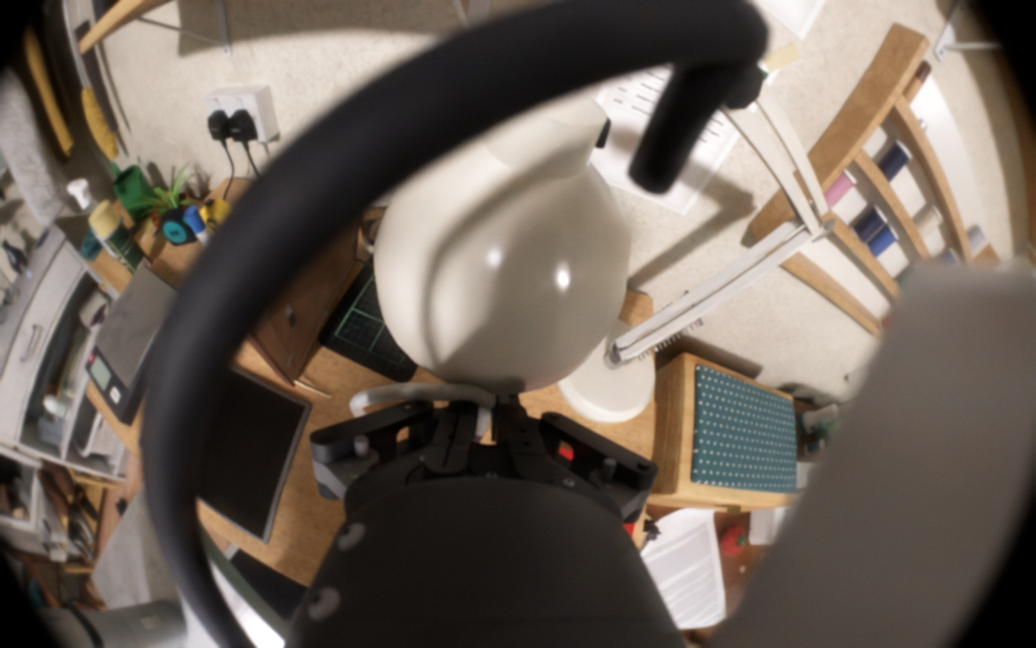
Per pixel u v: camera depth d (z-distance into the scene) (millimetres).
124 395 196
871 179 172
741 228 354
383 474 83
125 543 174
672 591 377
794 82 181
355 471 89
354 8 222
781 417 403
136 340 230
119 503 496
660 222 392
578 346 133
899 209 169
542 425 135
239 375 285
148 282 271
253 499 225
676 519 452
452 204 107
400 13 230
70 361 382
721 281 253
